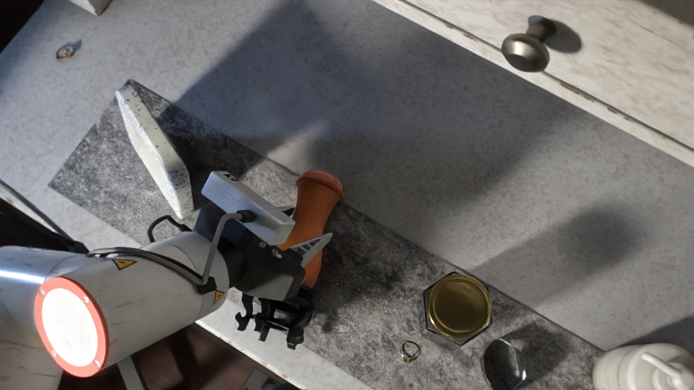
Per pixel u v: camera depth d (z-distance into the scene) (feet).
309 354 2.548
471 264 2.631
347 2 2.969
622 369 2.114
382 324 2.568
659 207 2.677
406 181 2.731
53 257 1.833
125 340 1.651
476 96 2.829
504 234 2.661
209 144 2.789
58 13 2.987
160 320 1.744
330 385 2.515
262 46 2.917
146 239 2.682
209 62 2.901
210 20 2.959
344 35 2.923
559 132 2.776
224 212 2.254
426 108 2.819
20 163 2.791
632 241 2.641
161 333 1.778
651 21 1.092
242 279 2.110
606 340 2.537
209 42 2.928
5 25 6.390
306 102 2.838
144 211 2.715
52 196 2.747
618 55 1.262
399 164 2.752
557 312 2.571
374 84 2.855
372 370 2.521
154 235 2.686
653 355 1.890
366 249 2.651
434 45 2.900
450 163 2.749
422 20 1.531
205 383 5.424
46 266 1.795
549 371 2.506
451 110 2.814
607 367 2.294
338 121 2.811
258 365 5.455
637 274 2.605
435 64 2.875
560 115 2.797
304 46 2.912
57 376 1.883
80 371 1.670
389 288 2.606
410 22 2.934
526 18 1.319
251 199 2.009
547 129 2.781
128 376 4.790
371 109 2.823
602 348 2.529
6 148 2.811
